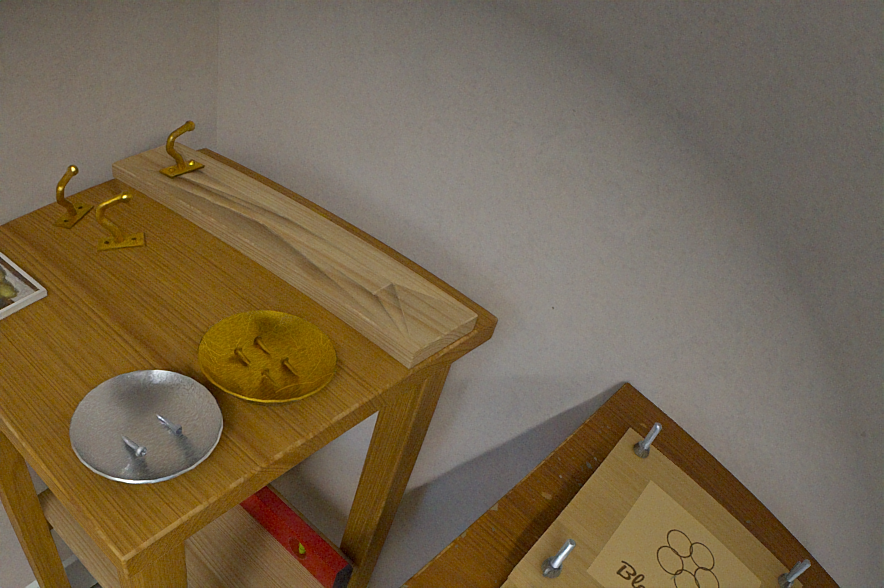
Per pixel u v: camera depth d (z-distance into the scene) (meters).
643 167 0.377
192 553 0.874
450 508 0.829
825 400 0.359
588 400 0.562
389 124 0.533
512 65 0.399
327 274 0.522
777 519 0.444
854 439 0.351
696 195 0.356
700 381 0.451
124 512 0.419
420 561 0.952
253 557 0.874
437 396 0.624
